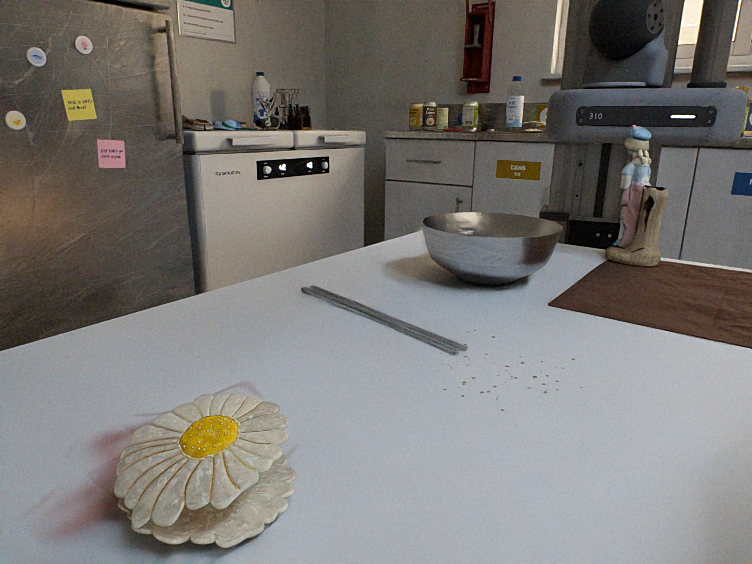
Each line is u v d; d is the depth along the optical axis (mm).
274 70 2790
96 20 1377
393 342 465
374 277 662
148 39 1497
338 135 2231
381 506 265
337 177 2282
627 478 288
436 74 2677
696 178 1700
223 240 1853
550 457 306
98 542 240
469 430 332
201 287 1842
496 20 2435
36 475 285
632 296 594
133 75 1481
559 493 276
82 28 1353
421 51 2698
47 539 241
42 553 233
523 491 277
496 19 2434
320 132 2144
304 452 308
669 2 888
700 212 1714
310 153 2123
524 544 242
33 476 284
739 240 1667
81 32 1353
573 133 811
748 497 273
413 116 2397
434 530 250
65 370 407
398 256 769
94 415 345
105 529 248
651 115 762
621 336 483
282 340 467
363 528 251
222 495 223
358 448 313
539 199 2026
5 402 359
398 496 272
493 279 608
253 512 248
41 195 1347
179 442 254
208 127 1763
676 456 307
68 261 1430
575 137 812
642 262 714
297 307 552
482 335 483
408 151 2331
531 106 2411
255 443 249
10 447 310
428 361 429
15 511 259
